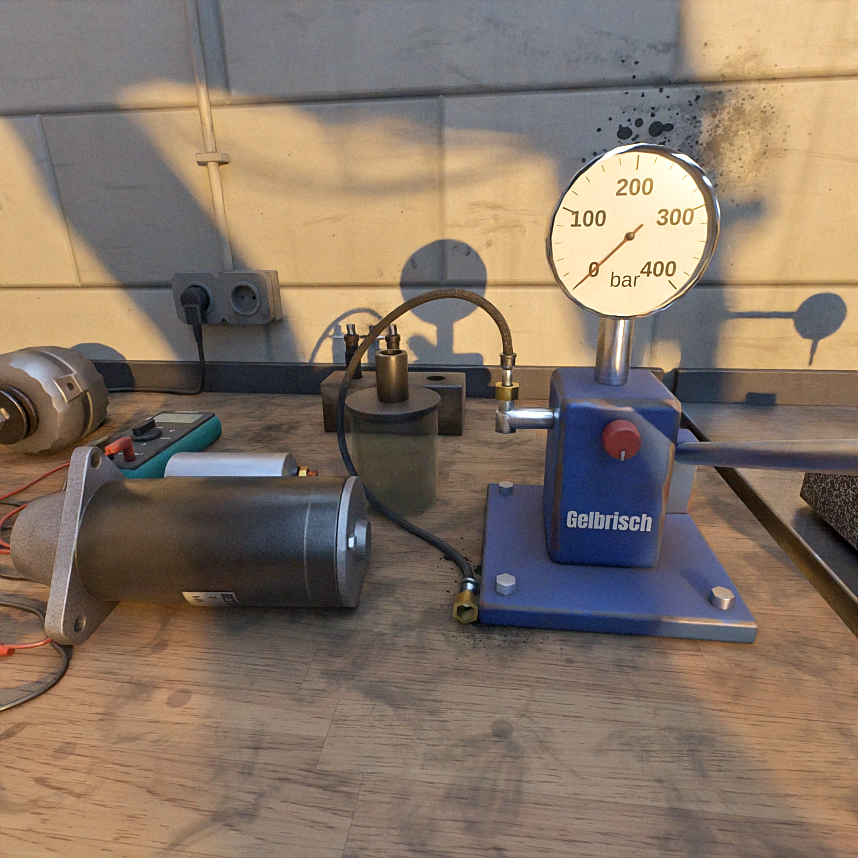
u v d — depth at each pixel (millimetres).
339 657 355
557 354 843
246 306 838
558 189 761
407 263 822
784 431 709
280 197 811
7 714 318
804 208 732
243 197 818
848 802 262
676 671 339
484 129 746
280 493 373
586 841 248
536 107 729
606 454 375
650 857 241
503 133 745
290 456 460
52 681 336
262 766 284
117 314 911
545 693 325
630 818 257
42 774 282
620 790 269
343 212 808
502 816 259
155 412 826
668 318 803
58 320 928
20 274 907
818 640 361
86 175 835
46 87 797
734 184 732
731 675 335
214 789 273
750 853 242
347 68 740
